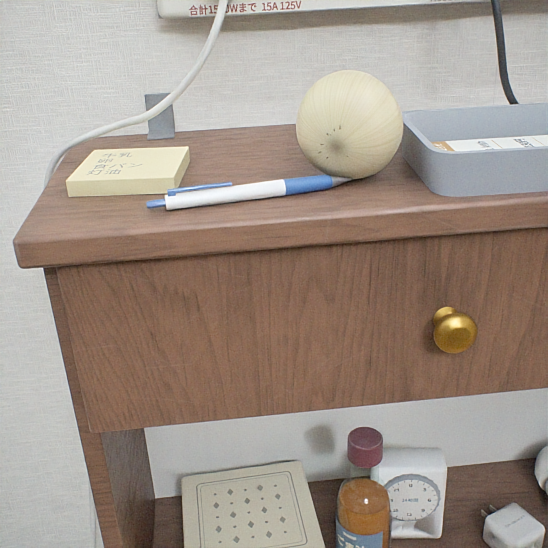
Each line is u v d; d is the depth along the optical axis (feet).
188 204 1.439
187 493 2.385
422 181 1.548
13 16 1.875
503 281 1.557
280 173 1.643
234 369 1.587
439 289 1.549
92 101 1.997
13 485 2.592
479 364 1.654
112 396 1.585
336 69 2.030
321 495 2.614
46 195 1.570
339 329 1.568
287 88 2.040
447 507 2.534
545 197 1.433
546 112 1.753
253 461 2.608
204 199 1.443
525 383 1.695
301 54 2.000
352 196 1.479
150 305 1.490
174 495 2.642
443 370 1.651
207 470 2.604
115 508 1.822
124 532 1.922
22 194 2.098
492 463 2.731
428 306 1.566
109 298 1.472
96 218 1.425
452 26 2.010
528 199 1.430
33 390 2.415
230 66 1.994
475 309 1.583
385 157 1.488
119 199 1.525
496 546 2.321
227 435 2.540
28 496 2.624
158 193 1.546
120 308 1.486
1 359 2.346
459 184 1.437
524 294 1.578
